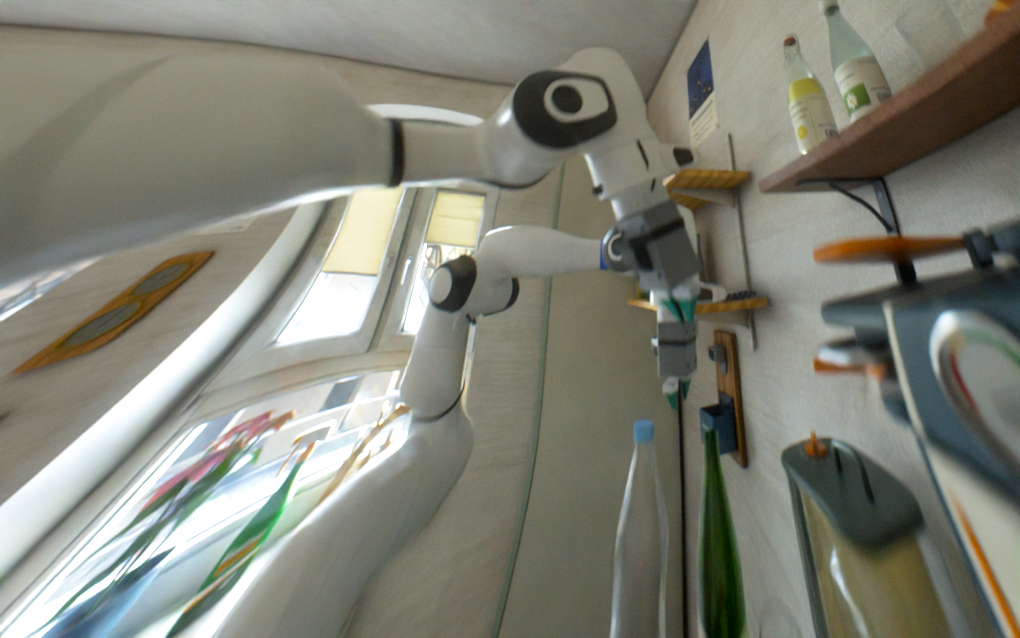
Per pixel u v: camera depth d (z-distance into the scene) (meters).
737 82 1.109
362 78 1.864
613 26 1.807
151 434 1.099
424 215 1.728
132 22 1.503
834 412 0.463
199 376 1.145
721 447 0.647
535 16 1.708
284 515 1.064
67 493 1.023
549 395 0.933
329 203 1.559
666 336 0.466
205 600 0.957
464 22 1.705
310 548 0.377
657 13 1.746
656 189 0.356
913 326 0.140
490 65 2.031
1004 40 0.216
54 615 0.909
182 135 0.132
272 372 1.184
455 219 1.794
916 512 0.295
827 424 0.469
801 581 0.471
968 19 0.414
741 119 1.039
